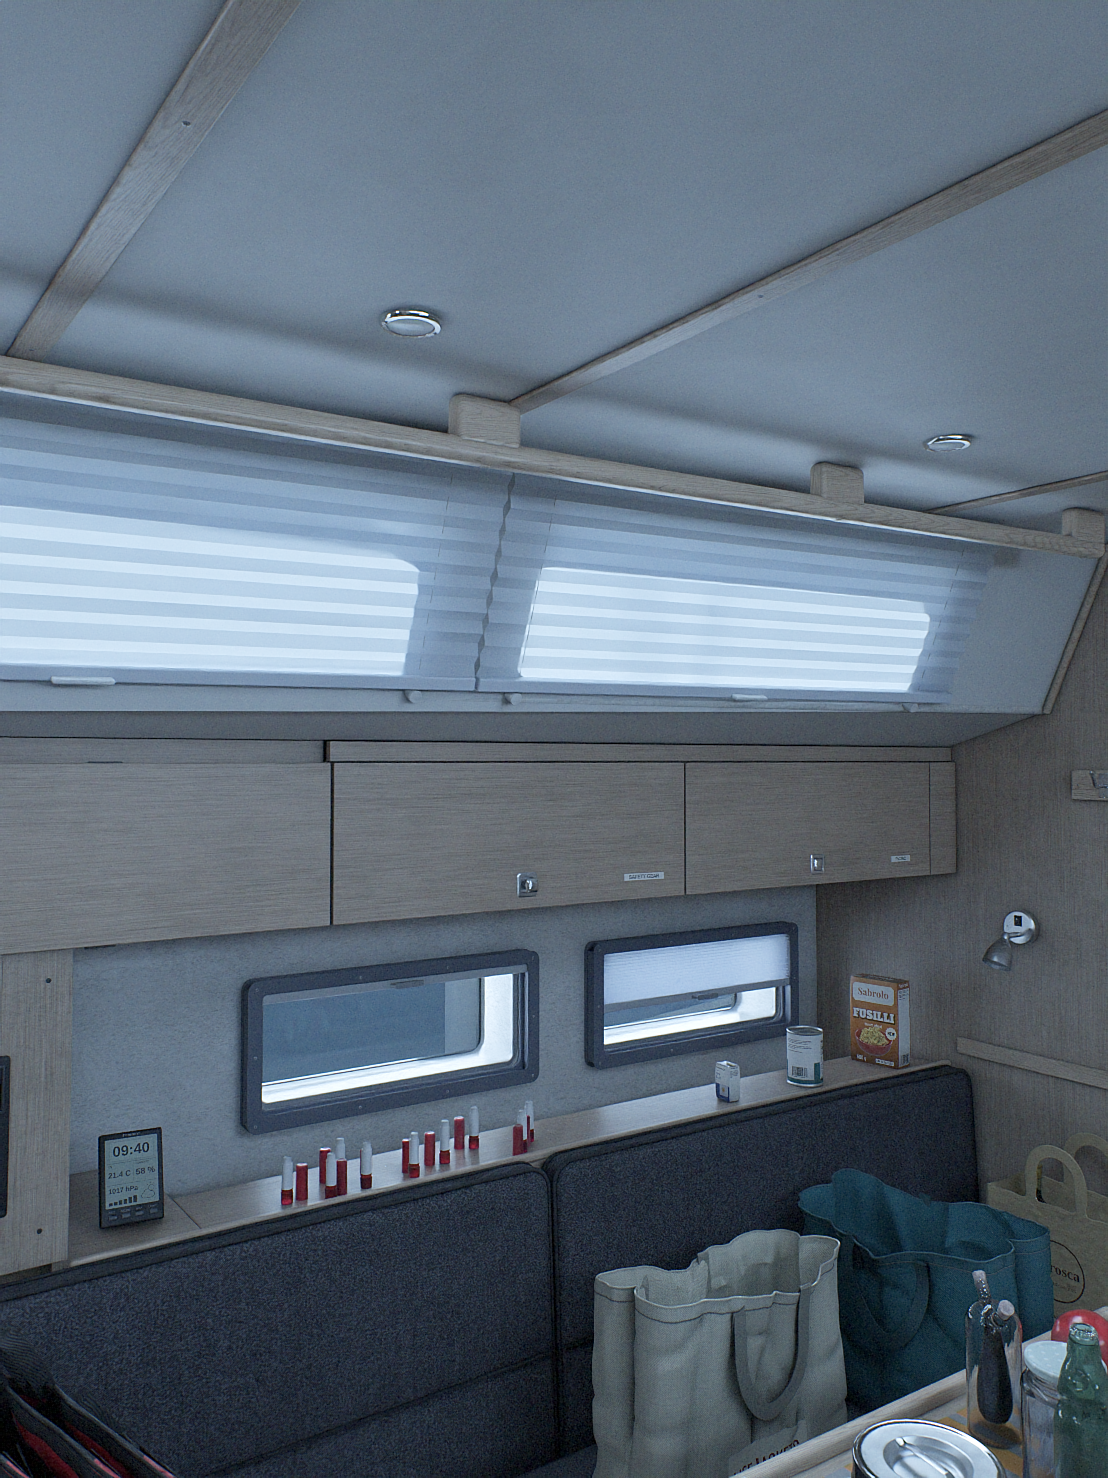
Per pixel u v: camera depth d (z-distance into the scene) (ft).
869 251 3.231
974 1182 8.289
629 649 5.930
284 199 2.982
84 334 3.926
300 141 2.708
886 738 7.976
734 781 7.312
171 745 5.456
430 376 4.324
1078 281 3.504
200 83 2.446
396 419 4.864
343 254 3.297
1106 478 5.825
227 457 4.589
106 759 5.293
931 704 7.376
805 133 2.674
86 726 5.064
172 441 4.485
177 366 4.231
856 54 2.385
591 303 3.640
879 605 6.704
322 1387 5.501
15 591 4.416
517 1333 6.116
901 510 5.805
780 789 7.538
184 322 3.810
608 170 2.833
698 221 3.097
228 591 4.796
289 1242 5.489
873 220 3.099
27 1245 5.038
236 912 5.504
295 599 4.943
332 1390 5.529
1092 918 7.687
